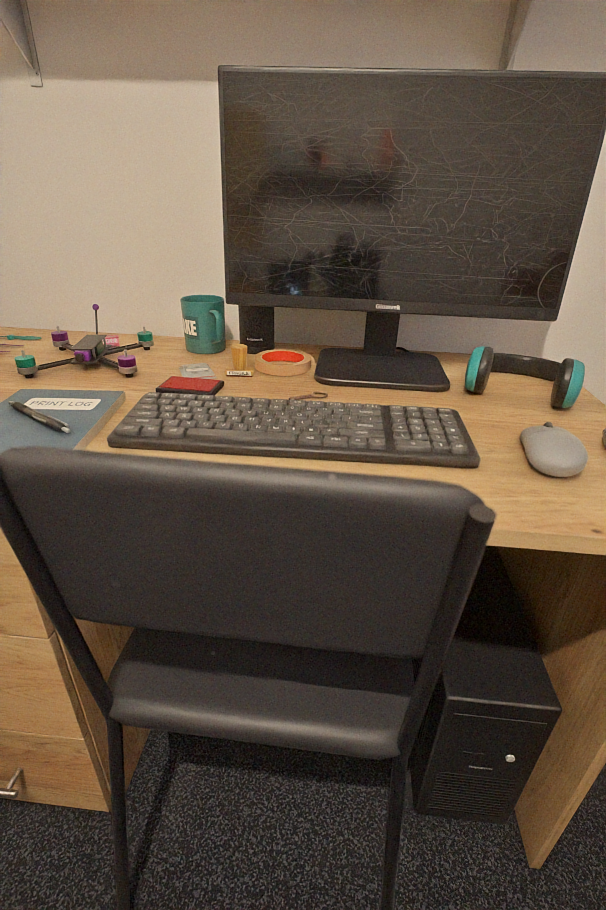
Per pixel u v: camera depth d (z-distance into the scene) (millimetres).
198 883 773
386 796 896
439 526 337
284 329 983
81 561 412
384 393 737
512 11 711
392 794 587
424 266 721
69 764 755
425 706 476
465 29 729
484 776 782
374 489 331
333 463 535
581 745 675
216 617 440
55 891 758
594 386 979
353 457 535
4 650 625
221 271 938
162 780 907
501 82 619
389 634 424
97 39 778
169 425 564
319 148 668
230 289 762
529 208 676
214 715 564
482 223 689
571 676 715
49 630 605
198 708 569
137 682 595
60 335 861
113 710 574
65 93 819
